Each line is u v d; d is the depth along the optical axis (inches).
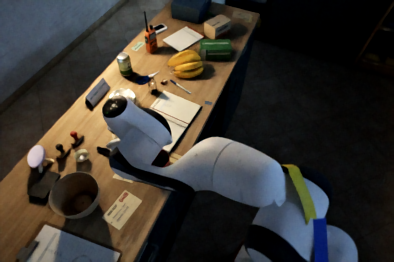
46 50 101.77
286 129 93.88
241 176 17.94
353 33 102.80
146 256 40.63
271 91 104.39
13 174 40.79
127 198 39.30
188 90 52.46
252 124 94.57
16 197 38.74
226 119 77.25
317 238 18.04
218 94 52.16
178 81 53.80
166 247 65.86
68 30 108.51
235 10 69.79
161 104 49.56
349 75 111.59
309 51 118.12
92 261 34.14
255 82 106.94
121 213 37.99
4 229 36.13
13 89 94.26
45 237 35.58
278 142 90.54
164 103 49.73
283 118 96.72
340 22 101.60
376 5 92.89
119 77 53.80
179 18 65.95
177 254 69.01
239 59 61.96
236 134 91.78
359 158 88.12
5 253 34.43
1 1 80.67
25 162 42.04
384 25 98.55
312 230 17.94
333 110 99.92
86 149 43.84
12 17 85.41
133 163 24.02
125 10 132.97
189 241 70.97
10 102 94.57
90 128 46.29
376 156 88.84
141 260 38.52
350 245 18.58
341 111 99.79
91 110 48.60
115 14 130.61
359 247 71.80
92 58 111.39
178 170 21.01
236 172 18.15
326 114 98.64
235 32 64.19
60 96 98.60
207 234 72.19
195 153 20.63
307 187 19.05
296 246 17.23
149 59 57.31
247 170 17.87
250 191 17.67
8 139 87.02
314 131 93.86
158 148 26.17
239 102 100.38
